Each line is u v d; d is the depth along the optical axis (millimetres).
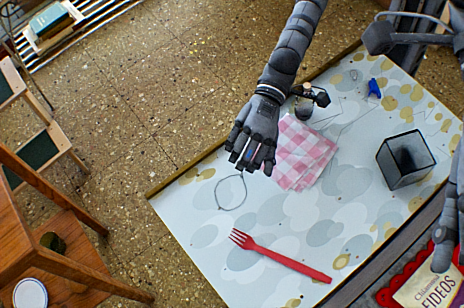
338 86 831
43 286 1047
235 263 684
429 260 705
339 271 658
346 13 1847
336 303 714
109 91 1767
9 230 581
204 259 693
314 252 678
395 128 772
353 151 758
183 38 1868
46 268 672
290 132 785
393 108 793
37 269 1090
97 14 2031
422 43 290
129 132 1653
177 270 1368
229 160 706
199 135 1610
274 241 695
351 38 1769
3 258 560
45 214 1517
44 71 1882
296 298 645
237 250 695
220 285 669
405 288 684
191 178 768
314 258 673
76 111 1737
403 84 818
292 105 820
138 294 1150
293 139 779
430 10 920
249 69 1739
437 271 252
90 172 1584
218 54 1797
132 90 1754
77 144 1654
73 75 1842
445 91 1590
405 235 758
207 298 1313
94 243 1442
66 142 1402
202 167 776
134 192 1524
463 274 700
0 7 1189
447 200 264
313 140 769
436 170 720
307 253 679
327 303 717
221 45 1821
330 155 757
